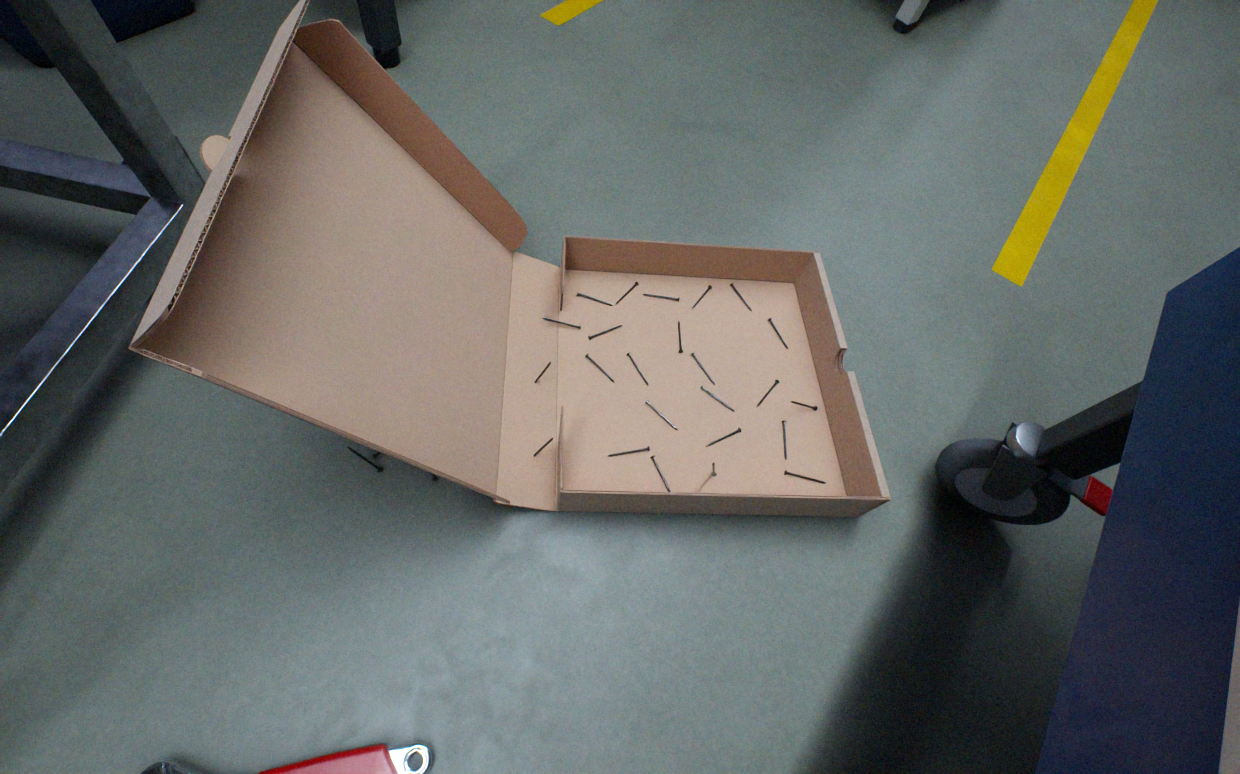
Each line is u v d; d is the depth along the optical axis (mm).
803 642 581
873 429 717
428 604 563
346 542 585
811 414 715
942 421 733
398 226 572
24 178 658
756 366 744
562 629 564
